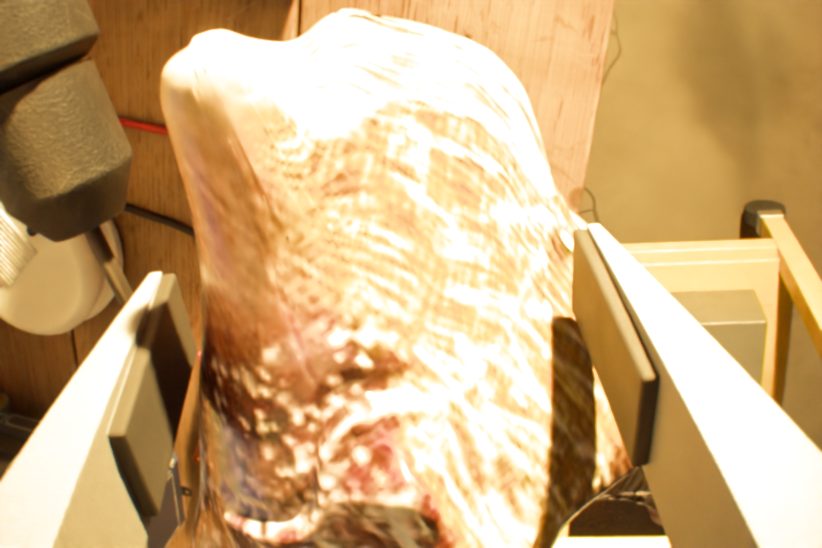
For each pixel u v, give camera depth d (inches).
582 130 15.22
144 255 18.54
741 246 43.38
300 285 3.57
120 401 3.34
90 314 19.11
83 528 2.79
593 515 63.94
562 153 15.51
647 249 44.70
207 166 3.35
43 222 8.27
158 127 16.83
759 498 2.41
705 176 50.05
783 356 45.54
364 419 3.59
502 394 3.99
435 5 14.73
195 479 21.49
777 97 46.81
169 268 18.55
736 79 46.92
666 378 3.08
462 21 14.76
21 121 7.70
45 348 20.53
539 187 4.67
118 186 8.59
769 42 45.46
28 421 20.53
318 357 3.62
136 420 3.34
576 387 4.37
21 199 8.03
